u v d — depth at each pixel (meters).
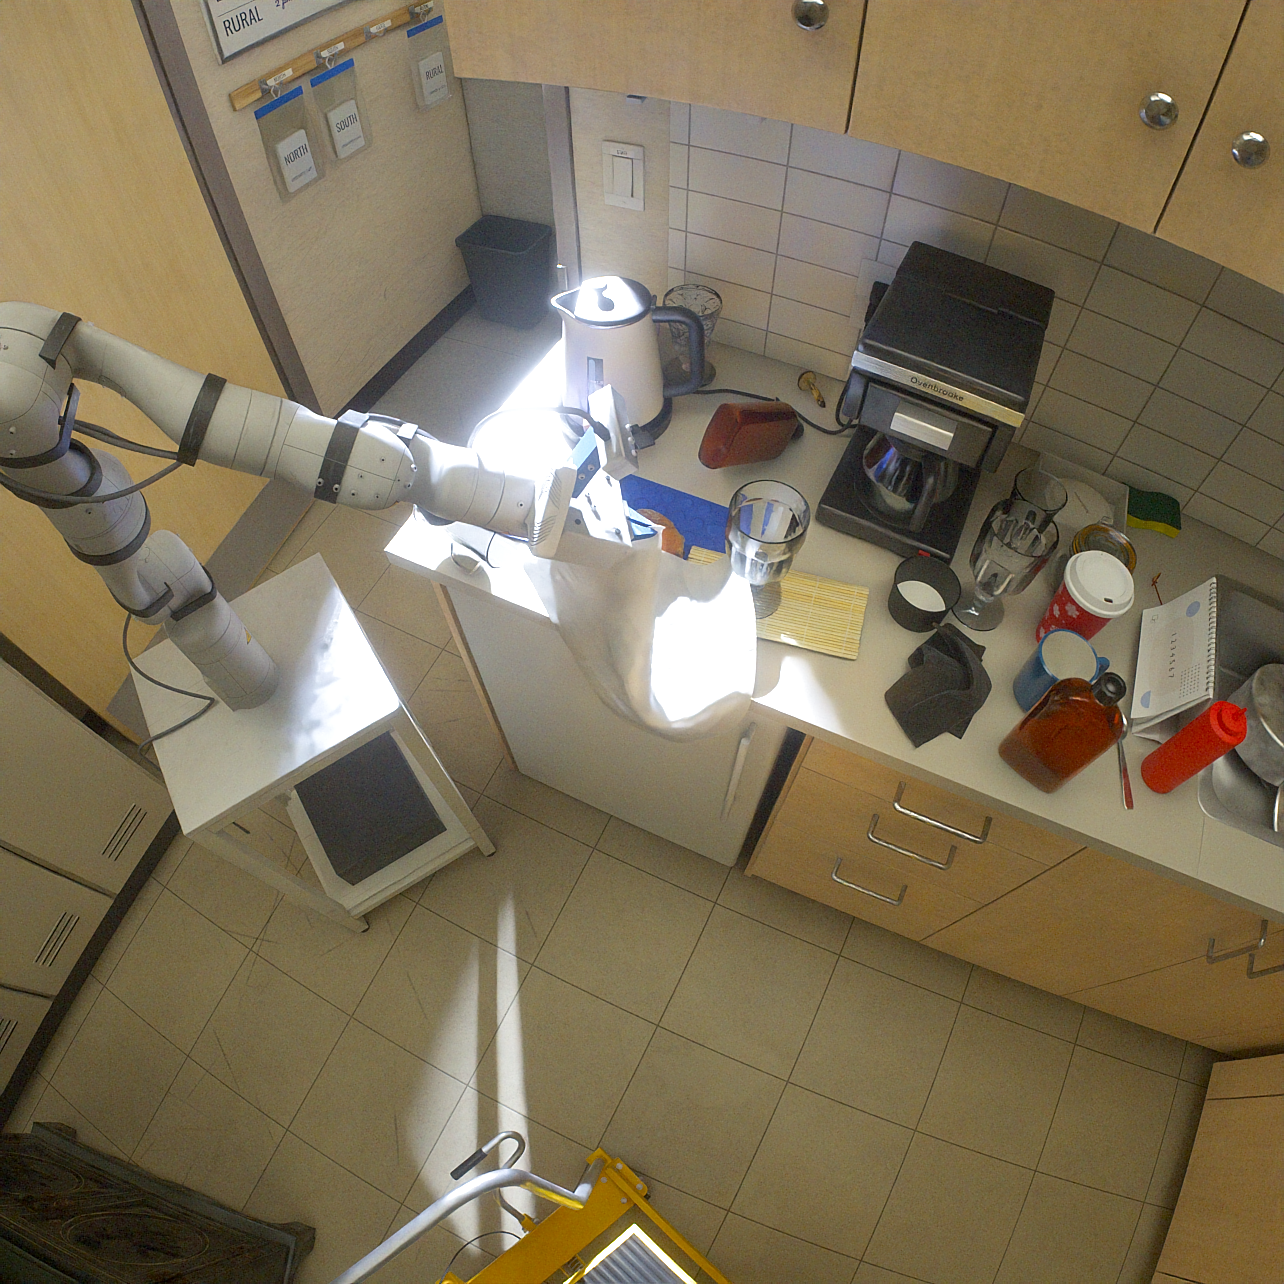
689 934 1.663
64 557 1.455
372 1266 0.647
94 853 1.458
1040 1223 1.291
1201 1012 1.211
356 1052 1.517
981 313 0.833
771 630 0.975
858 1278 1.263
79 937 1.466
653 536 0.839
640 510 1.014
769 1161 1.404
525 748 1.634
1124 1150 1.354
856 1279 1.263
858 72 0.573
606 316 0.979
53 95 1.000
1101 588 0.849
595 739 1.396
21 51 0.892
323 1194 1.350
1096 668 0.845
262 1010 1.555
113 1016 1.520
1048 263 0.899
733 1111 1.462
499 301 2.660
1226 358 0.862
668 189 1.080
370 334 2.376
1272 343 0.806
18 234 1.073
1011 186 0.839
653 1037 1.546
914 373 0.798
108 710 1.704
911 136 0.602
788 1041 1.536
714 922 1.676
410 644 2.052
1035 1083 1.455
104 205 1.229
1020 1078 1.464
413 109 2.046
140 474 1.603
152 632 1.795
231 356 1.758
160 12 1.144
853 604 0.992
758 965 1.624
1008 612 0.998
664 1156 1.415
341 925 1.665
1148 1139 1.360
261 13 1.392
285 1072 1.485
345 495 0.621
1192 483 1.044
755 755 1.149
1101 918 1.062
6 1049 1.292
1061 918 1.127
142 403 0.537
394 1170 1.387
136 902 1.670
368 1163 1.392
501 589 1.022
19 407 0.448
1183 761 0.791
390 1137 1.424
